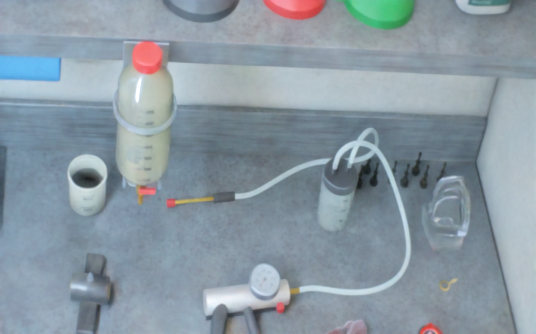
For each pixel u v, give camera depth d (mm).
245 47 1601
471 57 1650
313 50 1616
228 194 1956
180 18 1620
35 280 1808
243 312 1799
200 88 1951
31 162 1960
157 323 1790
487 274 1941
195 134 1996
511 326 1878
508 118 1945
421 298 1890
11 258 1828
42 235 1866
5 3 1592
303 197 1994
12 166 1949
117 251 1867
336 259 1918
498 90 1998
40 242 1856
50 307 1780
